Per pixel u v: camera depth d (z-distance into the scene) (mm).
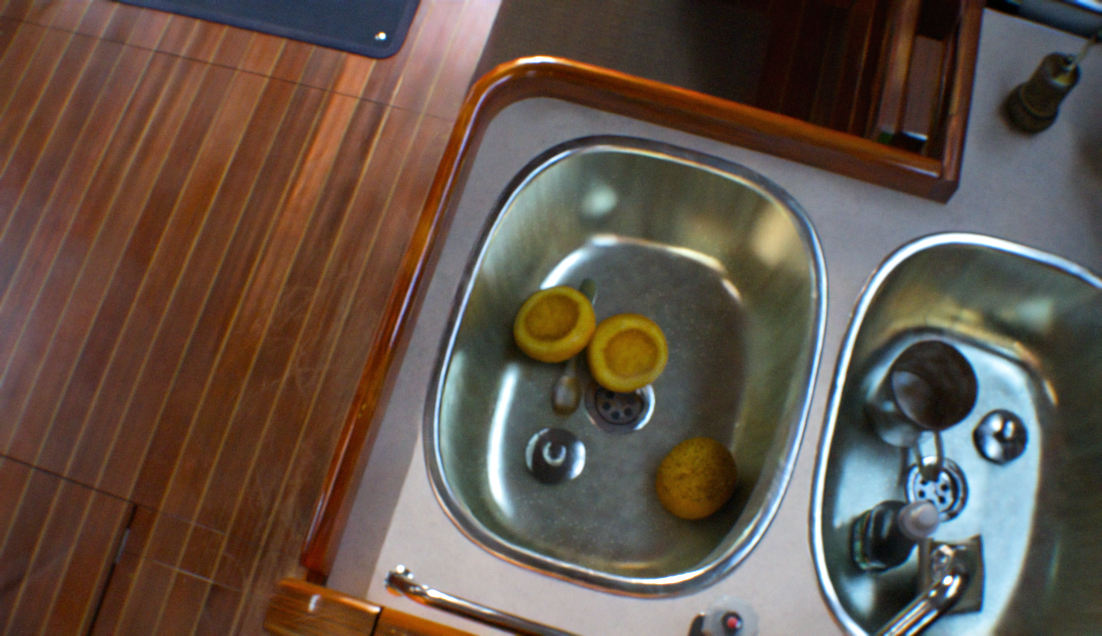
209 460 1766
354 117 1964
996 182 917
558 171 943
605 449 1005
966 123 891
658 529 979
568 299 1001
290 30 2024
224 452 1770
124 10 2054
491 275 941
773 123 890
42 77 2009
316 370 1813
